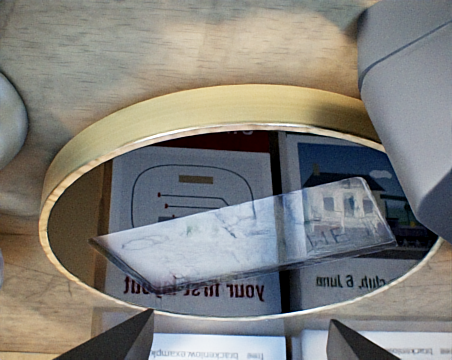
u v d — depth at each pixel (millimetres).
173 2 215
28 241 333
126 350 182
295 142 235
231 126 227
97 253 294
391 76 198
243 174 249
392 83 198
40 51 231
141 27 224
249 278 316
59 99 251
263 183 254
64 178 249
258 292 328
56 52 232
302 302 338
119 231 279
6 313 400
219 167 246
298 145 236
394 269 312
